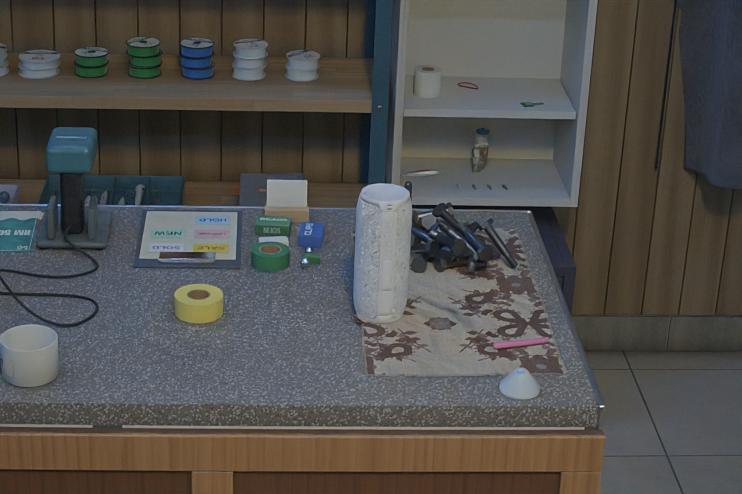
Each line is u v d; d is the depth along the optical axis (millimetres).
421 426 1933
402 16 3369
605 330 3995
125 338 2046
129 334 2056
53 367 1931
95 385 1933
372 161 3445
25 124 3684
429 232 2289
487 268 2278
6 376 1925
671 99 3751
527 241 2371
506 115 3493
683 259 3929
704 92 3702
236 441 1904
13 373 1915
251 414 1913
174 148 3731
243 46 3464
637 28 3673
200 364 1992
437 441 1920
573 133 3540
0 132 3689
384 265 2067
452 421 1933
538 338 2068
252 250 2252
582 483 1958
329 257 2293
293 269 2252
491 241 2363
